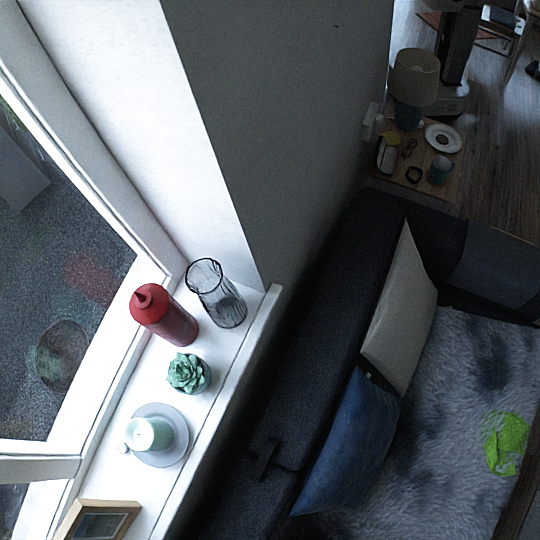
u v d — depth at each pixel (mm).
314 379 893
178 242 766
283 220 755
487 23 2090
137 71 318
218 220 574
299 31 484
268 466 826
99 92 374
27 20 280
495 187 1973
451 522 1005
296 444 835
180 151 432
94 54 311
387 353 1027
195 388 701
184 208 588
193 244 734
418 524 1024
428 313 1207
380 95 1489
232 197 495
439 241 1209
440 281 1376
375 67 1165
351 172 1382
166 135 410
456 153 1445
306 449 831
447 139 1465
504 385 1171
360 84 1016
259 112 473
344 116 955
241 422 1075
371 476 1002
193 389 700
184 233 698
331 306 962
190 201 554
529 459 1353
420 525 1013
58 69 354
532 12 1672
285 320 1142
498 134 2137
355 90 978
